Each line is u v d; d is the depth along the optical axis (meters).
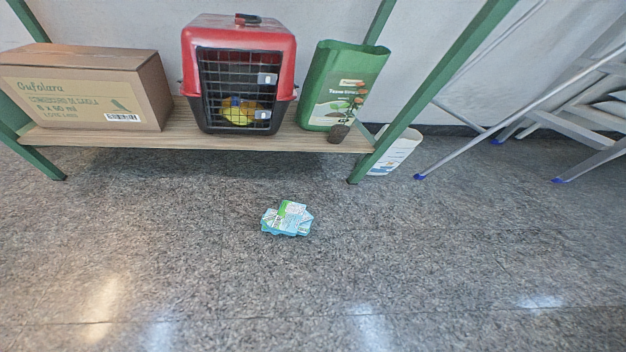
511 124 1.038
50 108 0.574
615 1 0.678
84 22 0.686
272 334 0.457
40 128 0.636
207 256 0.577
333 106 0.629
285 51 0.442
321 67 0.560
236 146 0.632
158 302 0.489
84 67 0.485
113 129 0.648
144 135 0.642
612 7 0.692
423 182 0.863
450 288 0.553
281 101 0.522
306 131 0.719
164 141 0.625
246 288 0.523
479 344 0.466
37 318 0.453
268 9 0.671
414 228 0.689
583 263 0.631
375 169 0.835
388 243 0.641
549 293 0.558
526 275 0.592
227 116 0.661
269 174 0.843
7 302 0.471
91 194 0.713
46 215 0.642
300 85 0.894
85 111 0.585
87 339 0.432
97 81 0.514
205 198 0.730
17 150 0.613
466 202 0.792
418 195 0.805
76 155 0.858
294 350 0.439
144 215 0.663
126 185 0.753
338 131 0.621
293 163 0.904
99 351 0.420
